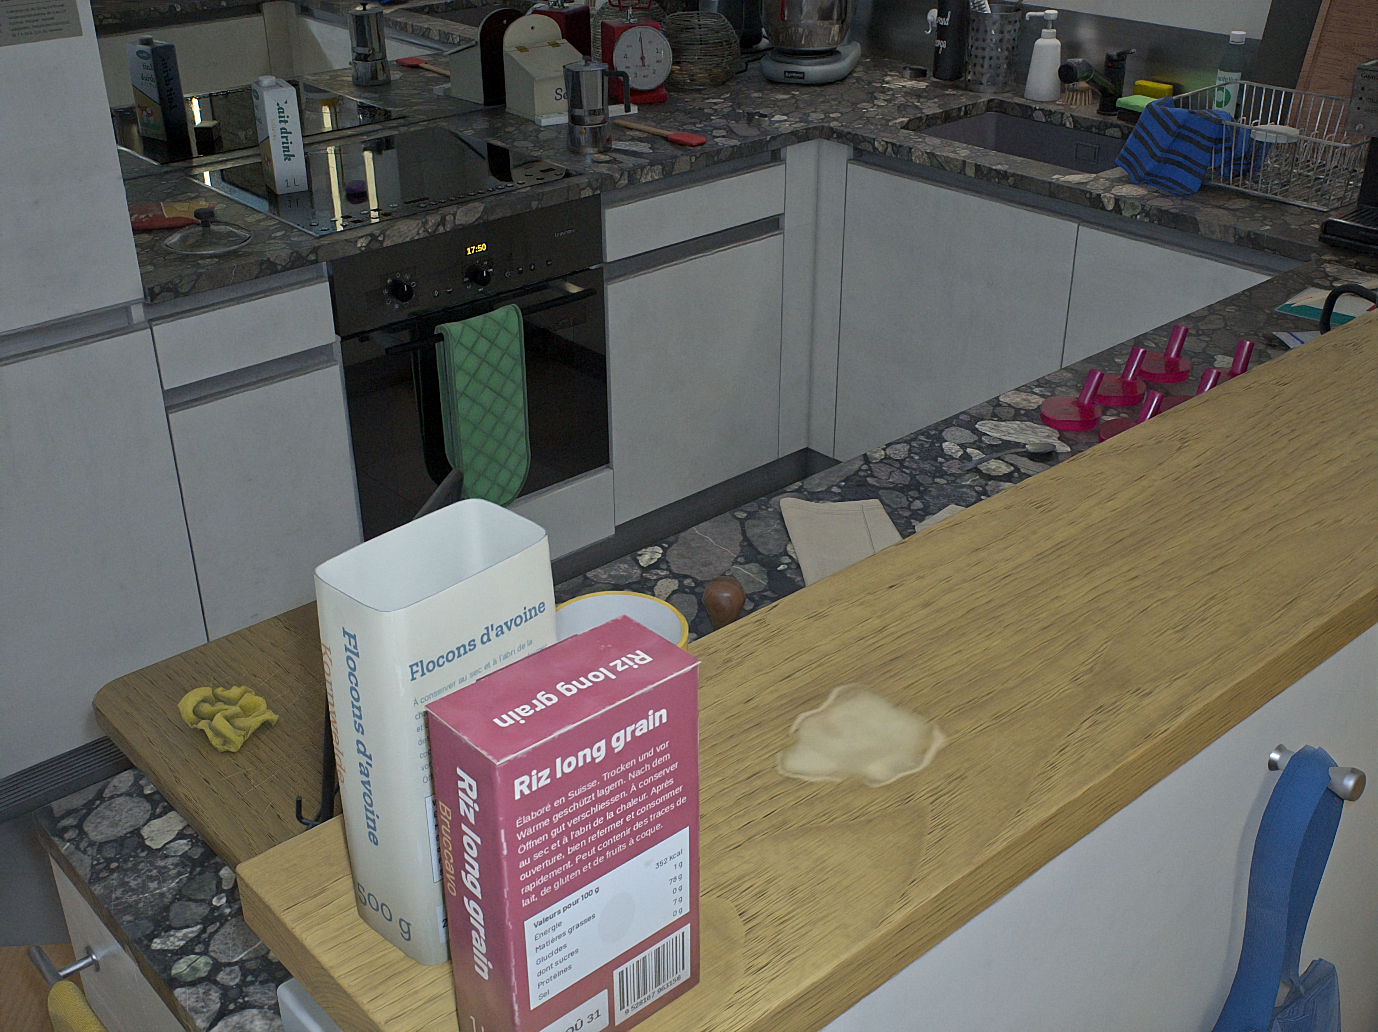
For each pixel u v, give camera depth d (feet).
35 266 7.515
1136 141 9.320
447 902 2.145
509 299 9.534
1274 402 4.299
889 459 6.011
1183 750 3.028
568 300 9.618
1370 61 7.903
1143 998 3.600
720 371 11.039
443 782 2.025
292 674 4.592
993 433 6.213
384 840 2.329
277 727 4.355
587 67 9.886
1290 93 9.868
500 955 2.063
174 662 4.657
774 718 2.991
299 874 2.607
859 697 3.051
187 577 8.708
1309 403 4.290
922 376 10.836
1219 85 9.711
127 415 8.114
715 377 11.027
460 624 2.195
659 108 11.219
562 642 2.127
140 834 4.060
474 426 9.420
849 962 2.438
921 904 2.534
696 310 10.656
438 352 9.174
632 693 2.016
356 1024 2.390
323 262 8.648
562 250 9.676
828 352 11.492
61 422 7.886
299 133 9.205
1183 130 9.088
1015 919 2.983
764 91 11.669
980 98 11.389
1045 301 9.807
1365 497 3.787
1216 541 3.598
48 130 7.327
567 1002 2.156
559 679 2.046
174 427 8.320
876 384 11.213
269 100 9.040
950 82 11.871
